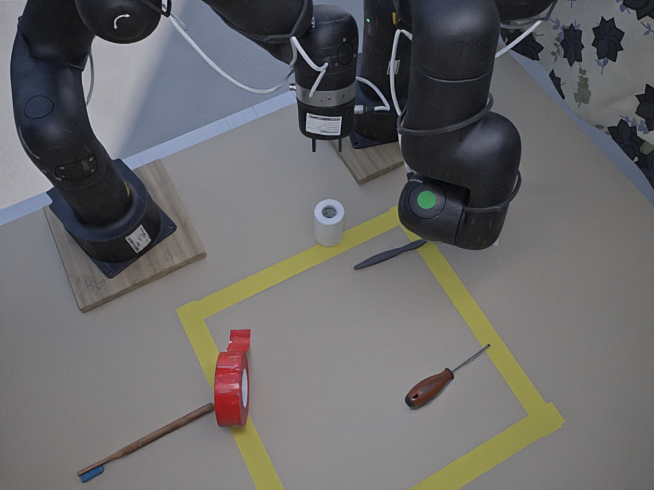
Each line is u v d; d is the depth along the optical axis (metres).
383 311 0.831
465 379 0.785
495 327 0.819
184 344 0.811
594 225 0.895
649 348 0.803
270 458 0.740
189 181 0.938
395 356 0.801
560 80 1.004
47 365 0.798
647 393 0.775
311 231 0.893
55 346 0.811
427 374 0.789
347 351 0.804
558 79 1.009
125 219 0.797
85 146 0.660
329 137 0.734
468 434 0.752
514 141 0.560
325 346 0.808
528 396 0.774
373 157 0.936
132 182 0.827
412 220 0.648
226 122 0.997
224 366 0.702
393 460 0.738
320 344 0.809
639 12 0.797
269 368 0.794
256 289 0.848
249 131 0.984
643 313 0.827
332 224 0.813
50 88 0.641
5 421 0.763
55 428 0.759
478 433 0.752
